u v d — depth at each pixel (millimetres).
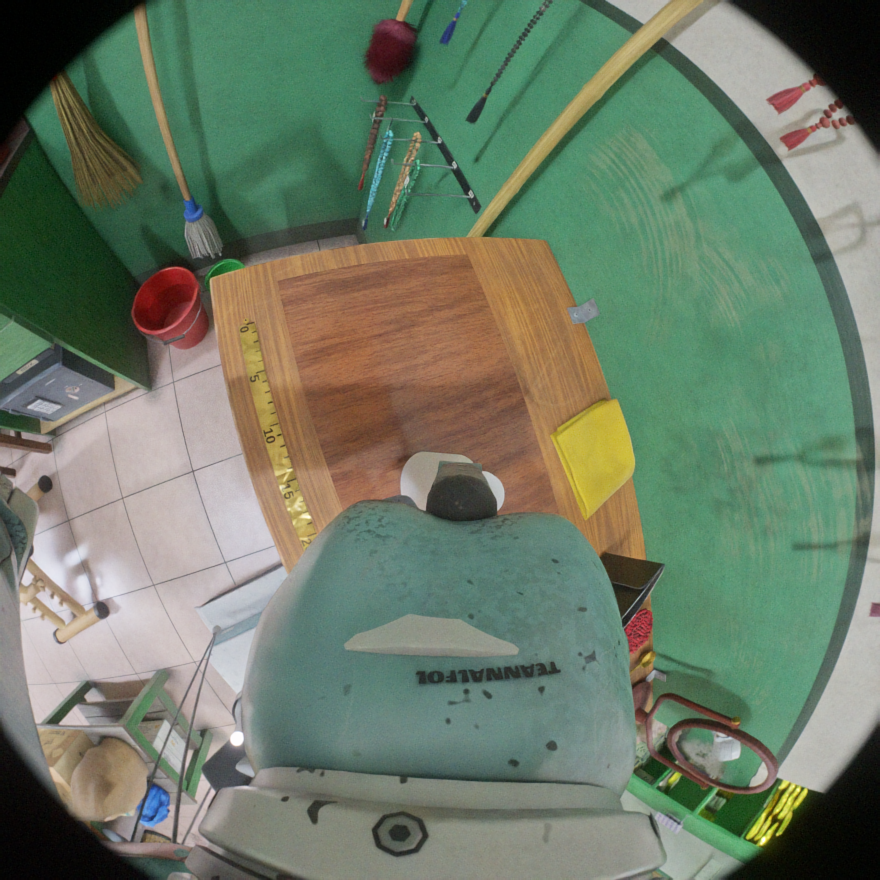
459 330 314
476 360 317
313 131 581
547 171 326
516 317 345
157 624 743
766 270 157
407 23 273
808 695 118
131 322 720
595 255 331
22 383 359
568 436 344
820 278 110
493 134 365
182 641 770
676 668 351
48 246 256
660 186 212
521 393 333
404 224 756
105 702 468
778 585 198
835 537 134
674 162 182
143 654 688
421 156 557
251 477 235
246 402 239
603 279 336
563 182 315
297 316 258
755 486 226
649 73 131
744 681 223
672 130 160
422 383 294
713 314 227
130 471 784
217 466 916
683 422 301
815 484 158
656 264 263
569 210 331
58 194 229
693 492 307
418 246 311
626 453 366
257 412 240
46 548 565
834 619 118
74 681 481
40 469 594
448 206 558
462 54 297
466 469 83
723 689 256
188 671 752
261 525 950
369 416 274
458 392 306
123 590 708
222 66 256
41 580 430
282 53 295
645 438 359
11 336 212
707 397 263
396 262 298
